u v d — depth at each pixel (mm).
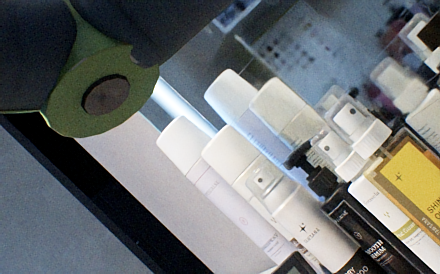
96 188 5599
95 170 5647
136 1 77
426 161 547
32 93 76
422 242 607
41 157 2412
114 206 5072
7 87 74
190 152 831
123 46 79
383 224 673
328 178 686
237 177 775
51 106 79
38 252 2305
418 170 548
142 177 1293
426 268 668
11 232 2307
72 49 77
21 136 2420
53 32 76
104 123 87
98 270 2329
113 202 5080
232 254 1245
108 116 86
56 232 2340
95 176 5630
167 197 1275
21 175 2377
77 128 84
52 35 76
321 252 715
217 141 776
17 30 73
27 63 74
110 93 83
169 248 5060
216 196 832
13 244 2296
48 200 2370
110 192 5100
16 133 2420
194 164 832
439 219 549
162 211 1347
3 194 2342
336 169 625
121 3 78
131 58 80
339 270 714
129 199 5114
